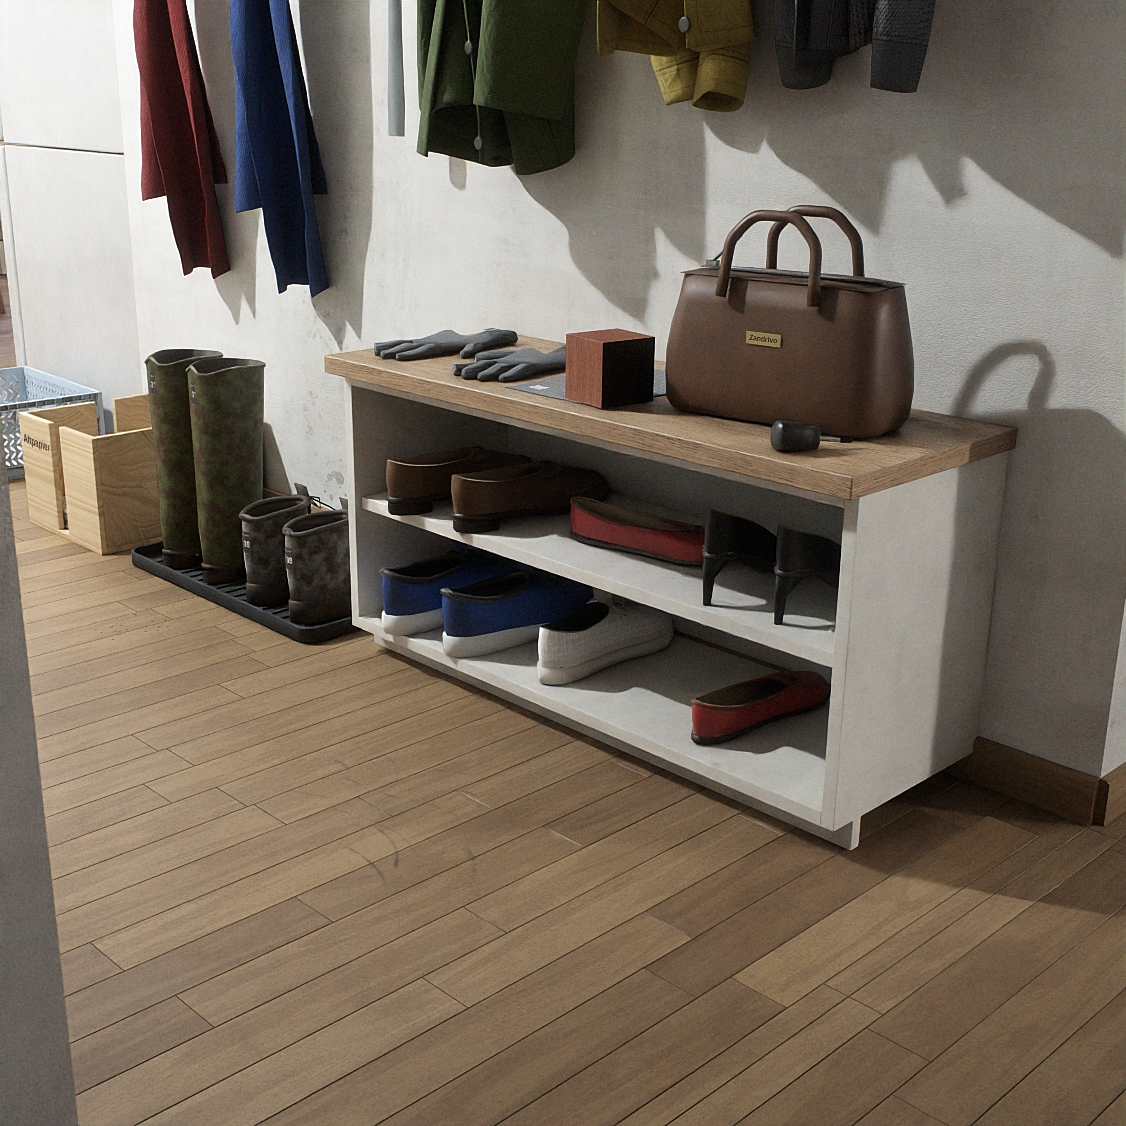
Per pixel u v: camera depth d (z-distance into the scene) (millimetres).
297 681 2146
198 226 2853
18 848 750
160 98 2700
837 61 1794
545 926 1535
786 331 1663
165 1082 1290
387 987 1429
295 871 1634
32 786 748
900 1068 1321
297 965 1462
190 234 2845
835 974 1459
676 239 2036
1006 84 1646
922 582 1664
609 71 2058
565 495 2103
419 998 1412
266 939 1505
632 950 1495
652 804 1796
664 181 2029
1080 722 1748
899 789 1739
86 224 3244
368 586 2238
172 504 2564
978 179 1695
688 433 1673
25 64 3289
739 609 1743
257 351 2846
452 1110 1260
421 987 1429
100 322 3294
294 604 2338
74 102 3168
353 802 1791
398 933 1519
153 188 2752
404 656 2243
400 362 2064
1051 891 1614
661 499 2161
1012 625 1786
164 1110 1256
